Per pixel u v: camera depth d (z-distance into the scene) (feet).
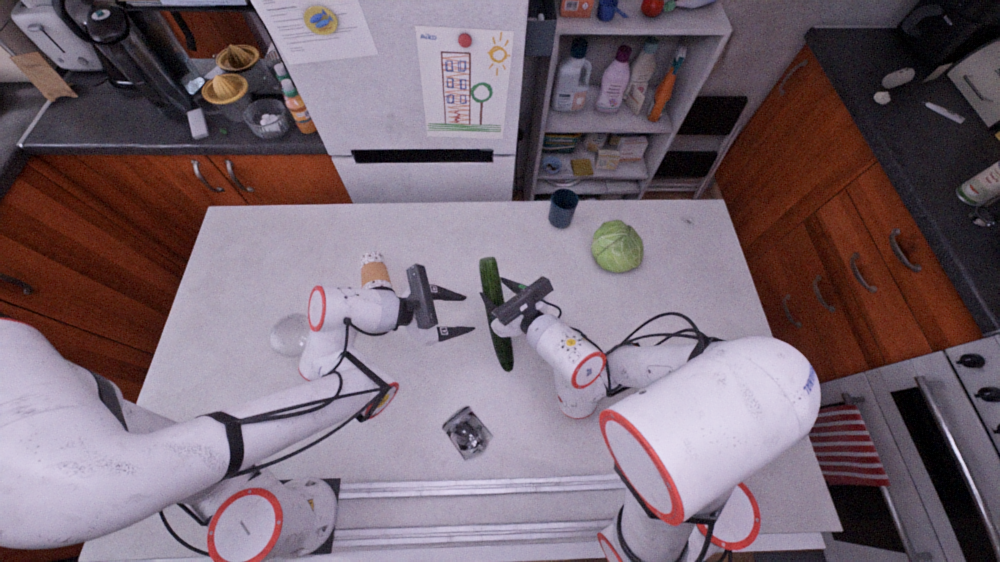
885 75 4.370
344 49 2.796
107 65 3.805
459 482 2.808
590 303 3.559
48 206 4.017
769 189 5.587
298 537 2.286
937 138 3.942
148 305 5.170
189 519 2.763
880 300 4.028
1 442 0.981
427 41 2.758
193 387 3.168
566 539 2.746
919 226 3.590
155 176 4.212
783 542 2.767
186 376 3.206
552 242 3.841
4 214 3.648
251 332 3.383
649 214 4.013
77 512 1.023
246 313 3.460
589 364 2.215
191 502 2.081
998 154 3.860
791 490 2.905
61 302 4.125
